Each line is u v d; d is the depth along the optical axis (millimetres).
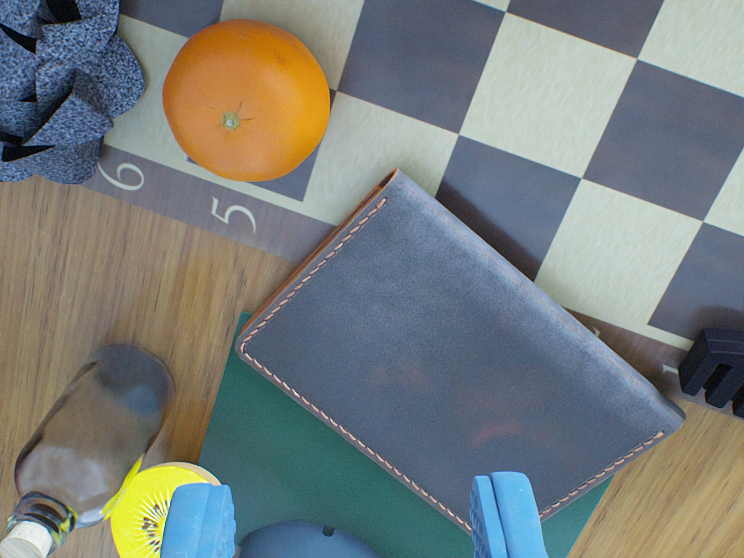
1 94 318
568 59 321
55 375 419
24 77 319
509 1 315
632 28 313
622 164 335
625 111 326
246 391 406
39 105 324
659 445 387
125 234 380
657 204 340
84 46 327
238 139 313
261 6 329
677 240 345
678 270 350
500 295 349
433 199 341
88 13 328
